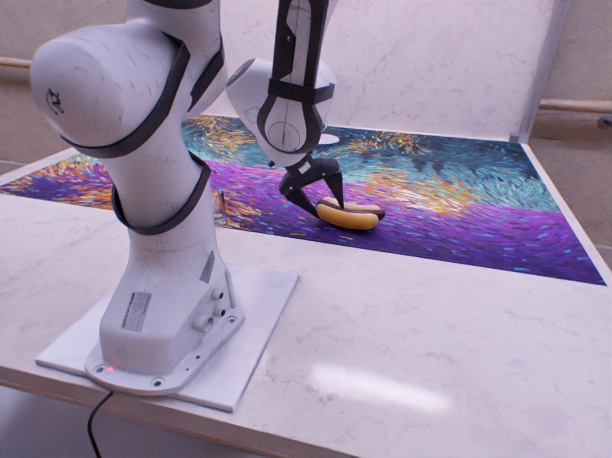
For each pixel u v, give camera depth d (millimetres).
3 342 579
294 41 524
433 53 1396
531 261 785
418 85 1455
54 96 351
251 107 687
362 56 1456
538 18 1280
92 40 357
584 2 1334
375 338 599
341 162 1236
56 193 1002
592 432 478
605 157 1526
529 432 475
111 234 840
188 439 986
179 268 521
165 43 420
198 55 450
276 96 577
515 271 754
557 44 1404
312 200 1000
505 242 844
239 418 481
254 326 599
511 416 492
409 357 568
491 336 608
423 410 496
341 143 1398
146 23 435
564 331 621
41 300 658
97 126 366
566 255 806
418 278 730
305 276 728
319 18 505
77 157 1222
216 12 425
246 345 567
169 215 487
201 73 461
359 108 1544
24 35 1944
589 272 757
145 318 498
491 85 1398
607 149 1512
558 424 485
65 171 1125
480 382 534
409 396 513
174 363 512
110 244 807
